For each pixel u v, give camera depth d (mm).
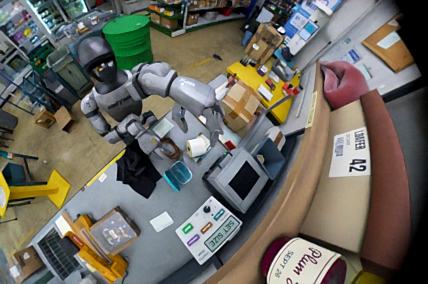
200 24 2214
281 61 1017
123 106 491
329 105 167
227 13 2440
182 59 1958
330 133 135
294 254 58
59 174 1313
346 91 118
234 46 2247
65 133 1484
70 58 1036
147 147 480
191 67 1905
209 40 2229
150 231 509
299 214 101
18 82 947
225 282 80
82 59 235
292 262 53
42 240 453
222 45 2207
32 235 986
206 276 344
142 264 451
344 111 117
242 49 2244
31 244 440
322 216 78
